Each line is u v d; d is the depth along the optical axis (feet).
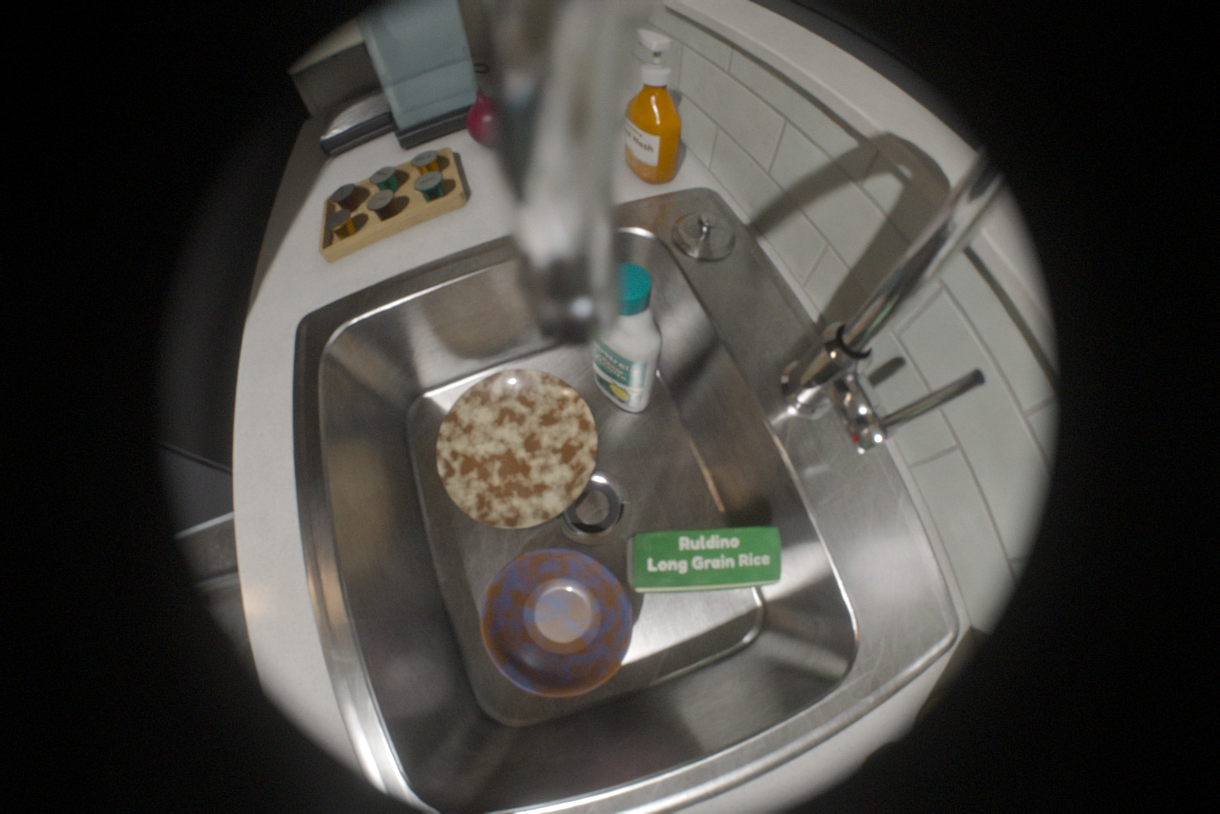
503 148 0.179
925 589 0.806
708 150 1.386
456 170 1.398
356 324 1.208
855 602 0.814
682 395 1.554
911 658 0.734
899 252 0.773
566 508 1.425
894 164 0.660
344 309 1.204
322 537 0.900
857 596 0.819
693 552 0.898
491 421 1.610
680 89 1.357
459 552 1.418
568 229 0.223
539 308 0.297
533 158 0.177
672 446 1.576
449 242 1.314
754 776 0.648
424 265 1.257
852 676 0.737
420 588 1.219
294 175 1.636
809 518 0.925
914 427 0.895
